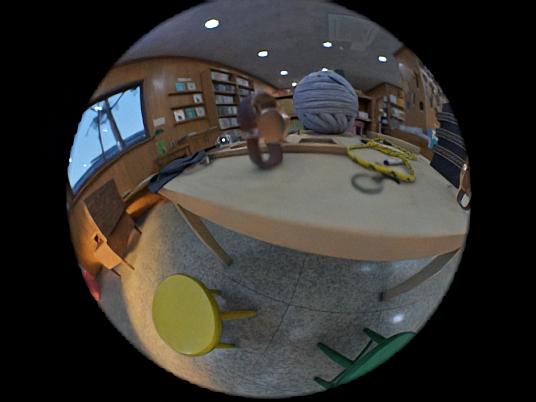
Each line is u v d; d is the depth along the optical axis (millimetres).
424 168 80
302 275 435
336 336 152
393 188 62
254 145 103
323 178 91
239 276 467
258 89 3262
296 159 139
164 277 408
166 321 84
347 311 232
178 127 1418
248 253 576
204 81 1381
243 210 74
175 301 146
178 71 825
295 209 66
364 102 831
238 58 1469
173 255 561
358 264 392
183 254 575
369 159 120
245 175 119
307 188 82
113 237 277
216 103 1709
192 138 1461
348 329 158
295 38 772
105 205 247
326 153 147
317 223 56
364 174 81
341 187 77
